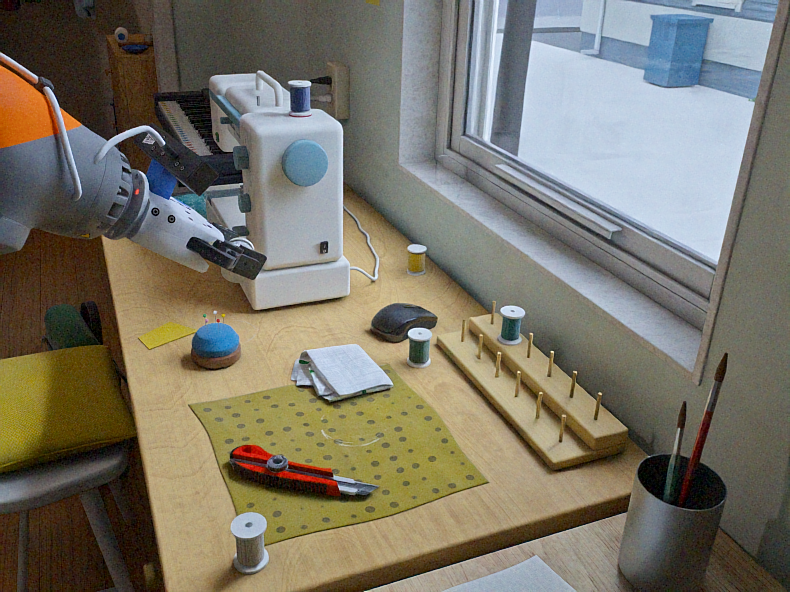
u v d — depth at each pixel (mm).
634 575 721
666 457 735
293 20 2058
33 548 1731
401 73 1437
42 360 1428
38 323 2671
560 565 748
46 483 1262
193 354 1035
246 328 1139
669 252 965
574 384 927
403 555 741
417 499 812
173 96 2363
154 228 757
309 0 1903
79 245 3303
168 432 905
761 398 750
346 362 1022
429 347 1052
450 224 1341
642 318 940
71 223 703
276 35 2243
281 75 2256
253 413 944
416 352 1044
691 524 670
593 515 823
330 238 1170
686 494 727
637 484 700
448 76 1432
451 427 931
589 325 999
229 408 952
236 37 2760
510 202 1288
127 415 1342
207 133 1982
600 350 985
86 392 1352
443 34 1425
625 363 941
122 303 1200
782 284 707
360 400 976
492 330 1085
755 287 737
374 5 1519
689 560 689
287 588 700
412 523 780
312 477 817
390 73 1493
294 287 1181
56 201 674
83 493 1327
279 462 826
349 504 802
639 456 890
